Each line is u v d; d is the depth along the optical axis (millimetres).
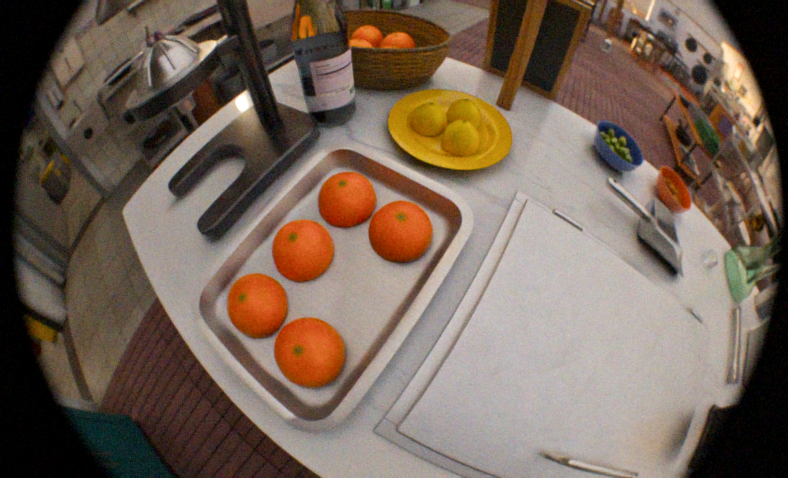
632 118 2101
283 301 266
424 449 198
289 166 377
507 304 260
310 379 213
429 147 386
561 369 220
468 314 270
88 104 937
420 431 198
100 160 1305
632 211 342
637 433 157
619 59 3257
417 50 372
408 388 232
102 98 818
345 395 207
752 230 1083
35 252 659
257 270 293
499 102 450
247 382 204
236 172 375
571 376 215
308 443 199
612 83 2515
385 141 401
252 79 304
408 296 280
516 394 212
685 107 1652
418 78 443
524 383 217
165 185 368
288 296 279
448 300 281
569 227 307
